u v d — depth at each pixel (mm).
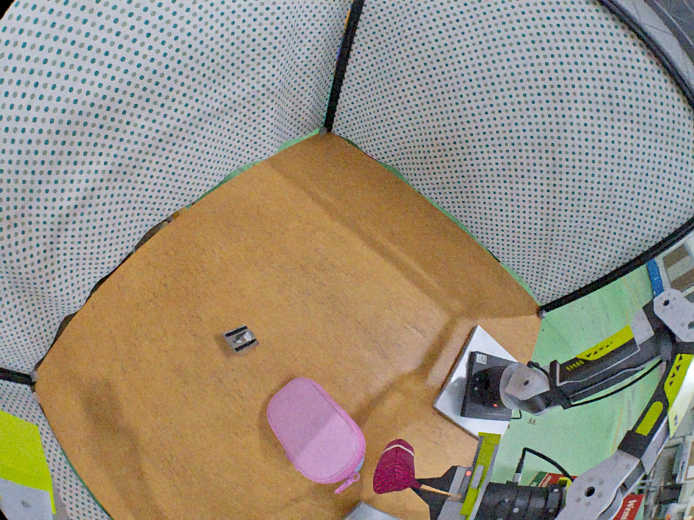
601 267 395
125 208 323
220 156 462
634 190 254
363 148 673
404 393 407
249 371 363
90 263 290
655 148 169
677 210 173
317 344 413
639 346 152
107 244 311
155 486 205
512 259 595
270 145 553
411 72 430
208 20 197
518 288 597
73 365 237
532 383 295
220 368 350
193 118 327
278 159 586
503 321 534
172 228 432
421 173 611
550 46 215
